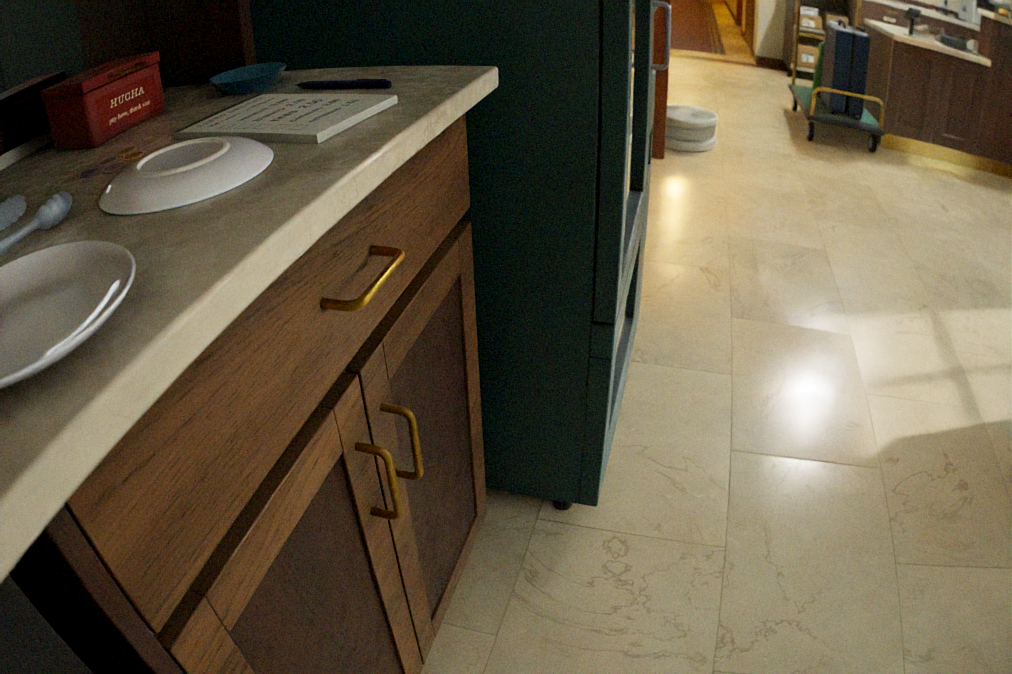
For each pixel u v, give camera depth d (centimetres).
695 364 179.9
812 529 129.2
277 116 63.4
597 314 107.2
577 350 112.2
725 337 189.9
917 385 166.1
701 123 317.2
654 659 108.0
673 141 326.1
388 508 77.6
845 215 263.5
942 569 113.9
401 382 78.4
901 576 114.8
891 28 335.0
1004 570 109.3
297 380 54.2
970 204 283.3
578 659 109.4
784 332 191.0
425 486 91.7
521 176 97.7
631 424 161.2
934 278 217.4
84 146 66.4
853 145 351.6
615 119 88.6
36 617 27.7
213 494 44.0
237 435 46.5
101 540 32.9
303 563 59.4
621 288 110.3
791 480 141.8
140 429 36.1
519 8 83.3
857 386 167.9
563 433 123.4
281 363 51.5
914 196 287.1
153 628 37.5
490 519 138.5
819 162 321.1
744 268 224.1
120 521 34.6
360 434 67.7
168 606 39.2
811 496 137.0
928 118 329.7
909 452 144.7
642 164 137.2
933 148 339.6
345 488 66.9
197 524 42.3
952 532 121.6
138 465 36.1
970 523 122.6
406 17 88.1
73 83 62.1
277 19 92.9
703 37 669.7
